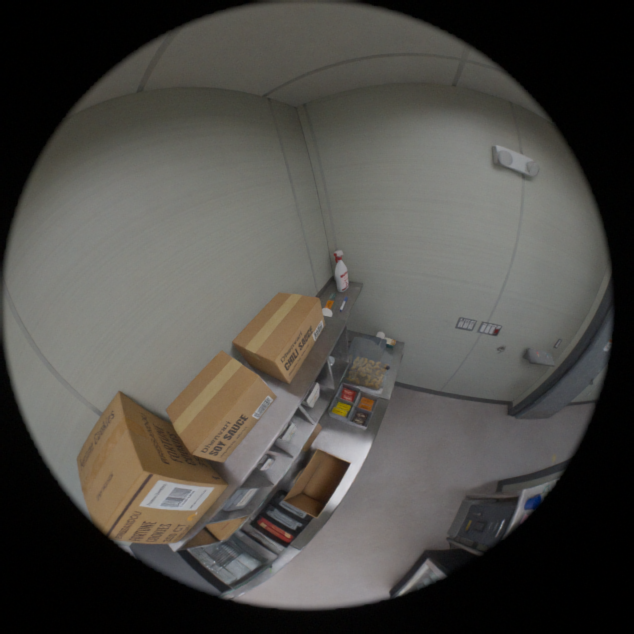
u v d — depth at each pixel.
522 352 0.663
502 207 0.418
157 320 0.395
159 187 0.305
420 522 0.458
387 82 0.299
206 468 0.300
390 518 0.635
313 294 1.150
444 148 0.441
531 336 0.562
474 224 0.590
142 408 0.313
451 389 1.390
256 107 0.432
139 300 0.339
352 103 0.488
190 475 0.213
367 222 0.960
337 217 1.039
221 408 0.367
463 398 1.354
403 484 0.917
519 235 0.414
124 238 0.267
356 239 1.073
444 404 1.443
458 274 0.812
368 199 0.863
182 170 0.342
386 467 1.138
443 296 0.955
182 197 0.379
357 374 1.230
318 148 0.774
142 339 0.354
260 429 0.439
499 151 0.215
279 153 0.645
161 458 0.190
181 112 0.223
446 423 1.257
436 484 0.758
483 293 0.754
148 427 0.258
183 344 0.478
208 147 0.375
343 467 0.739
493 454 0.630
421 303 1.087
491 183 0.390
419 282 1.008
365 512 0.777
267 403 0.486
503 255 0.549
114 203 0.207
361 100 0.455
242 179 0.539
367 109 0.486
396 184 0.722
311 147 0.785
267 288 0.786
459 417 1.231
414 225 0.814
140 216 0.289
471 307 0.858
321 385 0.851
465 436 1.020
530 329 0.558
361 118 0.541
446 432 1.176
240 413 0.395
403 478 0.973
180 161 0.323
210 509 0.204
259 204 0.644
